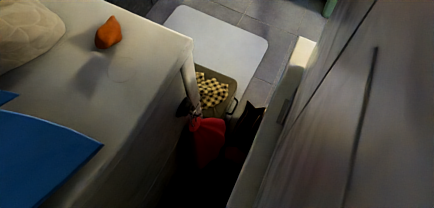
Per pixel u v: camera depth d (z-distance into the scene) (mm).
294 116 360
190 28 1532
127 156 545
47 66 539
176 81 650
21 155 450
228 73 1458
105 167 483
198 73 1264
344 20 257
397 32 103
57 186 439
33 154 451
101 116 515
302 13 1788
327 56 273
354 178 87
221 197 1175
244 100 1417
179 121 790
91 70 551
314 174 133
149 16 1514
